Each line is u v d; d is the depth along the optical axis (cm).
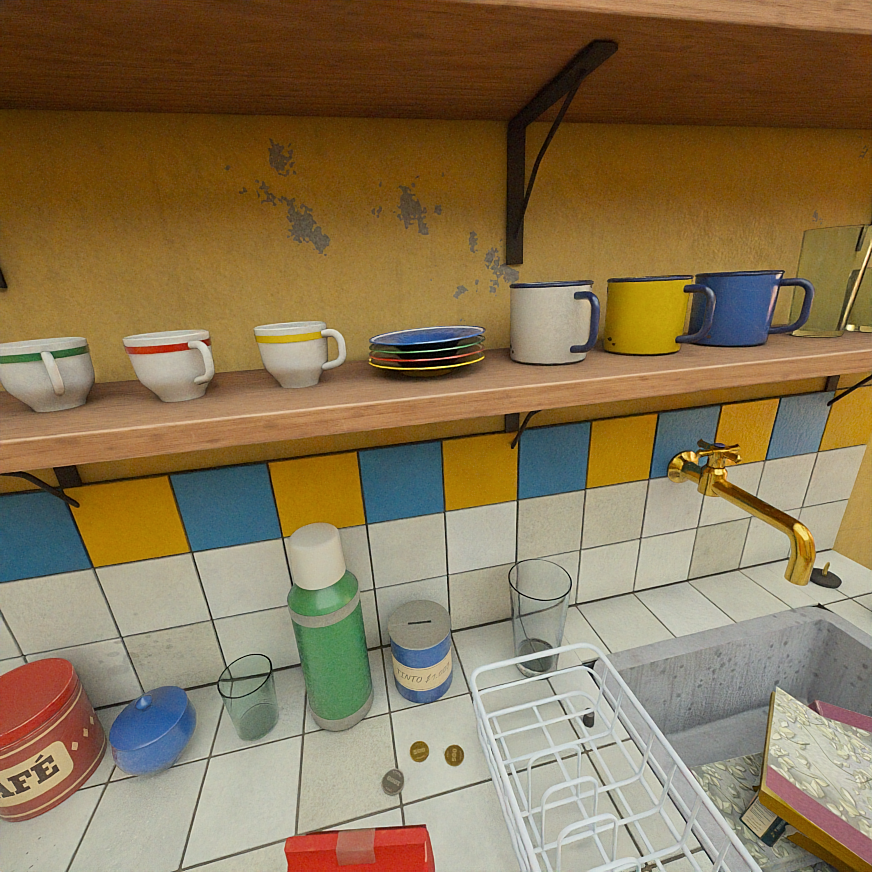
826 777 48.7
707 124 51.8
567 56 33.9
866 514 85.5
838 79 40.9
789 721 54.1
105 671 58.4
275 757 52.8
